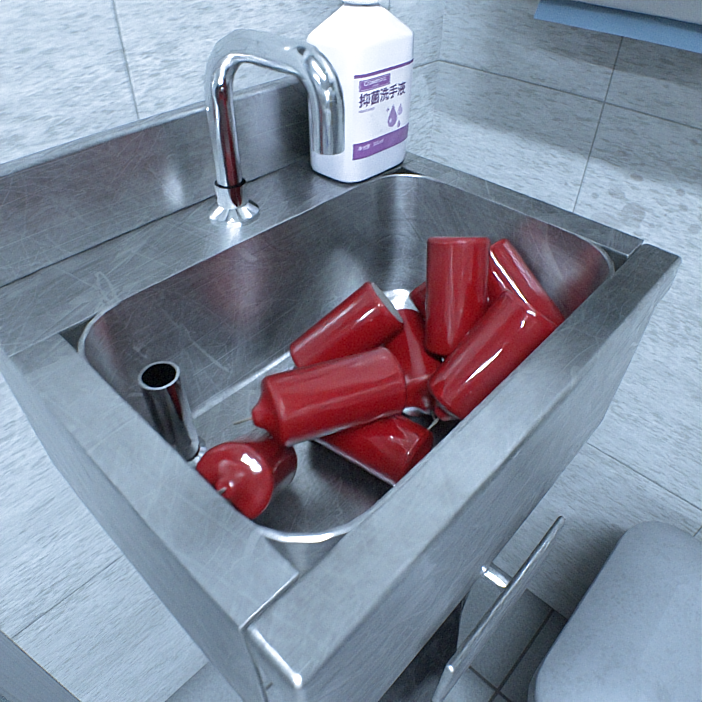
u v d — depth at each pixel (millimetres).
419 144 712
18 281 397
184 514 257
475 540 342
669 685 507
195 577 235
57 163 379
